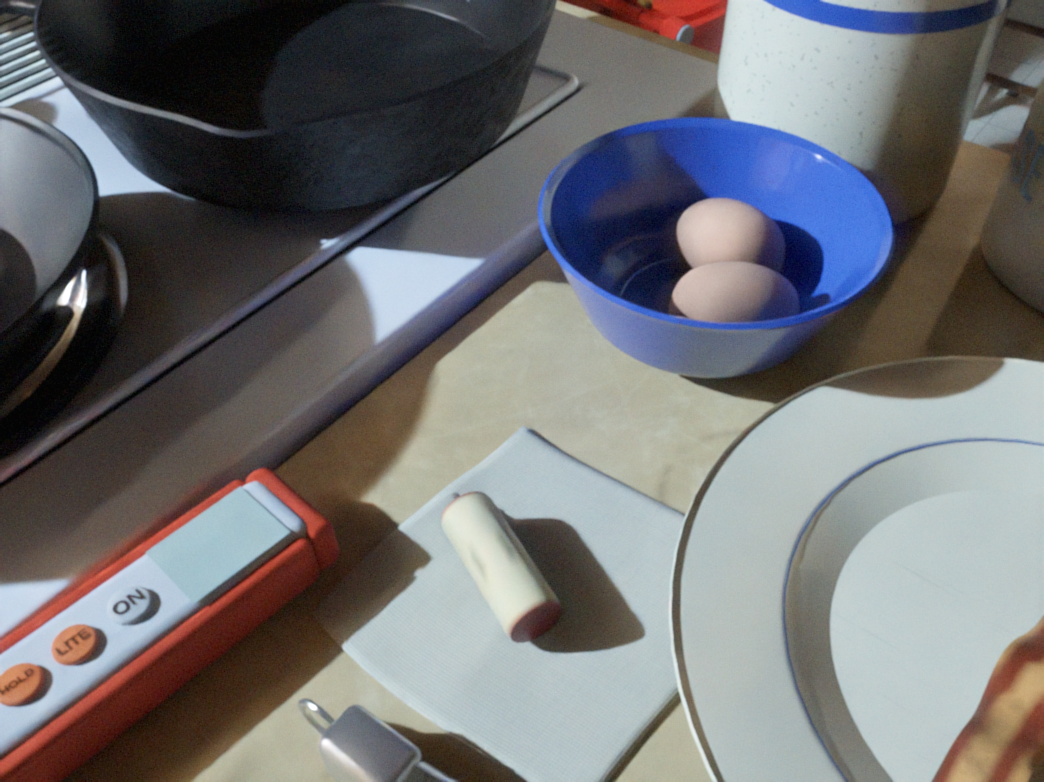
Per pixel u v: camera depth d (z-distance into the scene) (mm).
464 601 360
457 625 353
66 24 501
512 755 320
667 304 463
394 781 294
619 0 1791
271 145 415
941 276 488
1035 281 460
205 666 339
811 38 448
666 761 320
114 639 322
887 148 476
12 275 431
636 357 422
